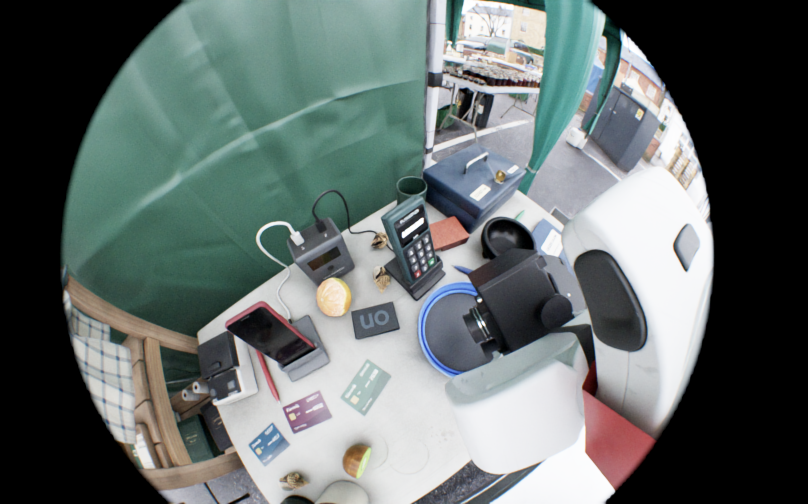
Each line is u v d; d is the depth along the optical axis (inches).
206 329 14.25
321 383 12.18
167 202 10.14
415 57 15.10
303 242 12.36
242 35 6.36
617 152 72.65
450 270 16.14
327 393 11.82
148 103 4.98
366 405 11.33
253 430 10.14
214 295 19.67
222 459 8.09
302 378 12.36
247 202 15.45
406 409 11.10
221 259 17.52
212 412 14.79
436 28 13.00
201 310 19.54
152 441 4.29
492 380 4.12
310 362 12.54
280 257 22.92
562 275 12.20
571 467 6.76
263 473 8.34
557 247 15.98
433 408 11.01
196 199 11.97
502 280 6.32
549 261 12.90
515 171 17.41
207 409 14.88
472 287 14.46
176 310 16.60
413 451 9.60
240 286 21.70
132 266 9.91
